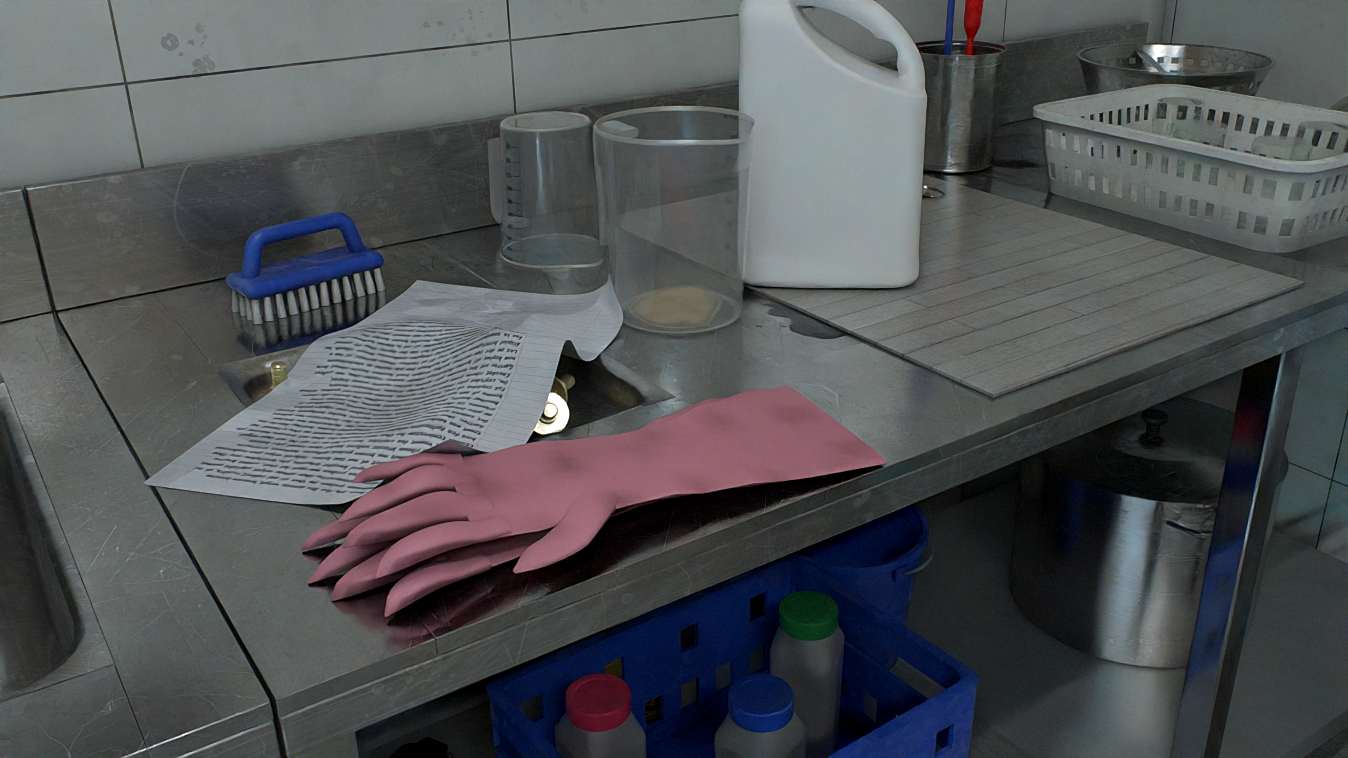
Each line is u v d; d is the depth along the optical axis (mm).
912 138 1073
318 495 798
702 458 799
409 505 708
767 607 1534
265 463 842
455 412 874
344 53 1219
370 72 1241
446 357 960
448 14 1267
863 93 1056
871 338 1025
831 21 1561
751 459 799
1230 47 1863
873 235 1107
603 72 1395
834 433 846
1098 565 1585
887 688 1427
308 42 1195
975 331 1035
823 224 1106
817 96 1061
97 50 1092
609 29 1381
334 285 1134
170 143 1153
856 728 1500
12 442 890
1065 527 1605
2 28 1045
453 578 686
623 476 764
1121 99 1504
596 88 1397
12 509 983
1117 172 1345
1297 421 1921
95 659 641
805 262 1123
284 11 1173
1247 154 1194
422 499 712
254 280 1088
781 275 1130
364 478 746
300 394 954
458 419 866
